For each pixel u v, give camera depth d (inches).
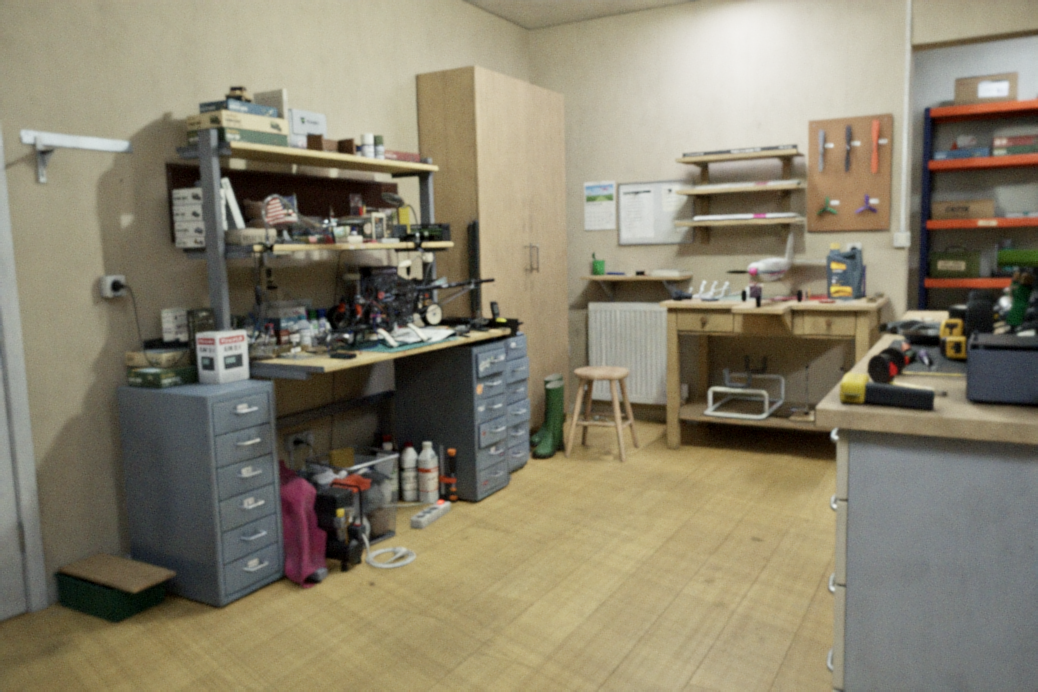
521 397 159.54
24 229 100.04
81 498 107.68
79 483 107.37
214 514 99.97
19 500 100.65
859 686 51.21
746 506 135.75
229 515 102.00
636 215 198.36
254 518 105.58
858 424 48.67
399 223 163.43
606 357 202.49
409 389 145.11
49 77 102.03
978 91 196.30
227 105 111.91
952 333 69.93
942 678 48.77
